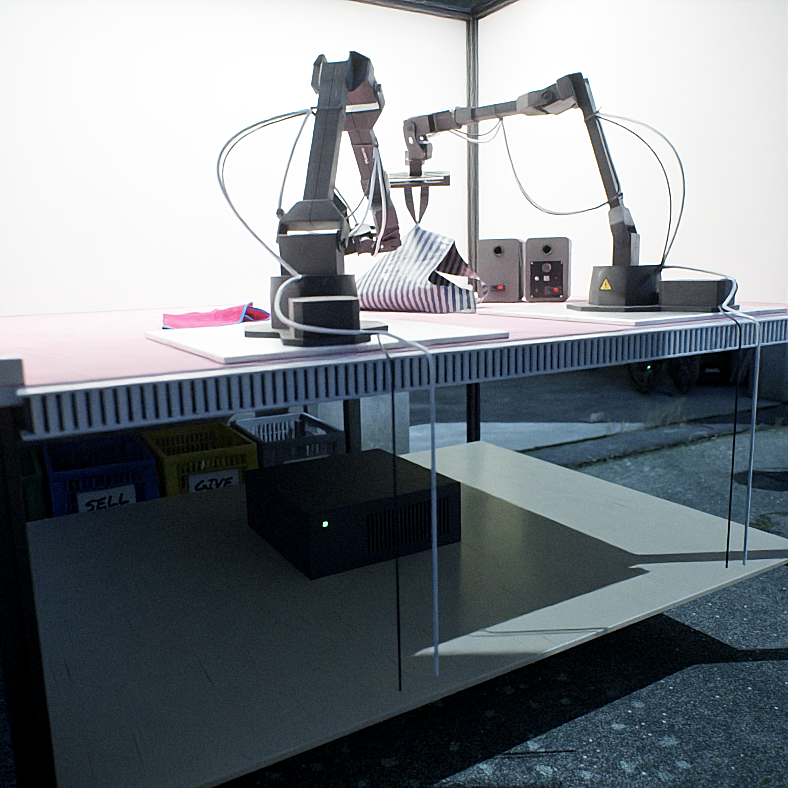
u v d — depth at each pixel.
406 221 2.320
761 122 1.557
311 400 0.804
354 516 1.476
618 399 4.416
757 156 1.573
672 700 1.409
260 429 2.628
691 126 1.703
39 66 1.741
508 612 1.295
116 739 0.971
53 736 0.980
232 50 1.968
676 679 1.478
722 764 1.228
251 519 1.730
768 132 1.546
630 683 1.468
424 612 1.303
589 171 1.989
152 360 0.845
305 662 1.148
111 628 1.272
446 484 1.589
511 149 2.253
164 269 1.956
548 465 2.215
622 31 1.843
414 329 1.055
